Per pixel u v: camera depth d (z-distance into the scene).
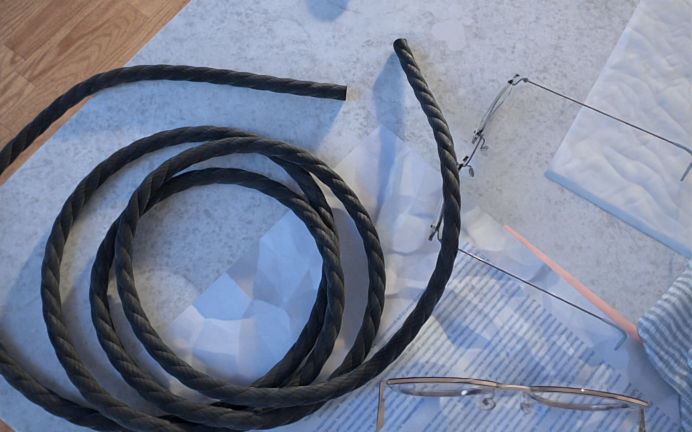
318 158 0.466
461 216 0.459
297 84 0.472
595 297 0.447
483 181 0.470
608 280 0.452
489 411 0.416
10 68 1.298
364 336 0.416
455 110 0.487
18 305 0.417
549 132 0.487
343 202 0.446
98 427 0.389
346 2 0.512
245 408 0.406
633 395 0.426
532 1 0.525
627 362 0.433
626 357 0.434
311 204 0.446
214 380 0.395
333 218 0.445
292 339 0.422
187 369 0.399
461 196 0.464
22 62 1.304
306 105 0.479
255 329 0.422
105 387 0.405
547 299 0.443
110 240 0.425
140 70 0.467
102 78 0.463
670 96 0.505
